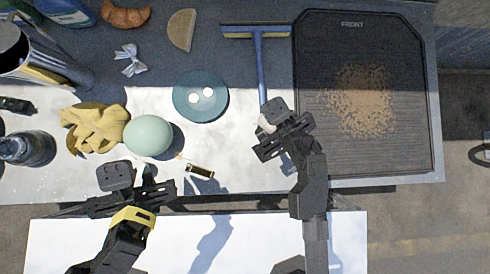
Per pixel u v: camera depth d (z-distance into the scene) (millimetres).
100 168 438
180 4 847
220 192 806
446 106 1856
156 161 784
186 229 806
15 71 539
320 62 903
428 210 1748
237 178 819
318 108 882
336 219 889
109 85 784
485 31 1262
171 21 810
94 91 776
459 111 1870
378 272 1643
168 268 786
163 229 795
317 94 889
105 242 424
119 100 785
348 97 907
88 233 760
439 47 1457
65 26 764
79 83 721
